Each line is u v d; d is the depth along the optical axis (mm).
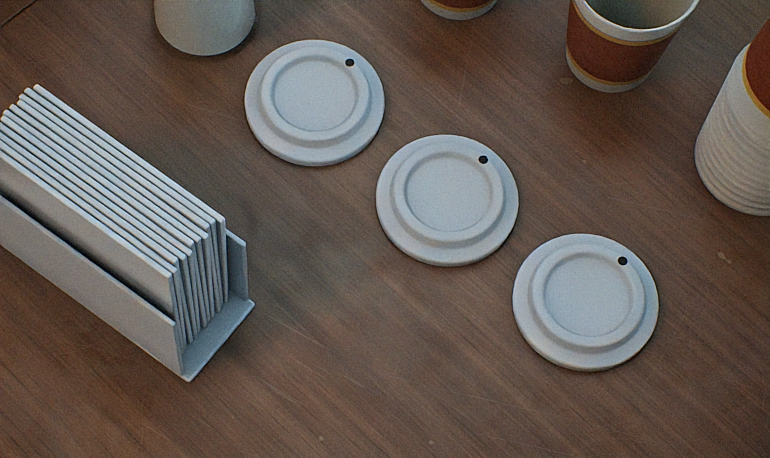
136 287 891
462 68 1038
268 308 968
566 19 1056
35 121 870
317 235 988
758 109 919
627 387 959
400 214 979
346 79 1018
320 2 1052
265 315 966
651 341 971
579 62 1018
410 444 939
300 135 996
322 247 985
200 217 855
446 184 993
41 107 875
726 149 967
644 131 1026
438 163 998
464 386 955
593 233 997
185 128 1011
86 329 957
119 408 939
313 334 963
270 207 993
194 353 950
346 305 971
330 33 1043
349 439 939
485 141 1018
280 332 962
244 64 1031
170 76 1025
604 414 952
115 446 930
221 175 1000
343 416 944
